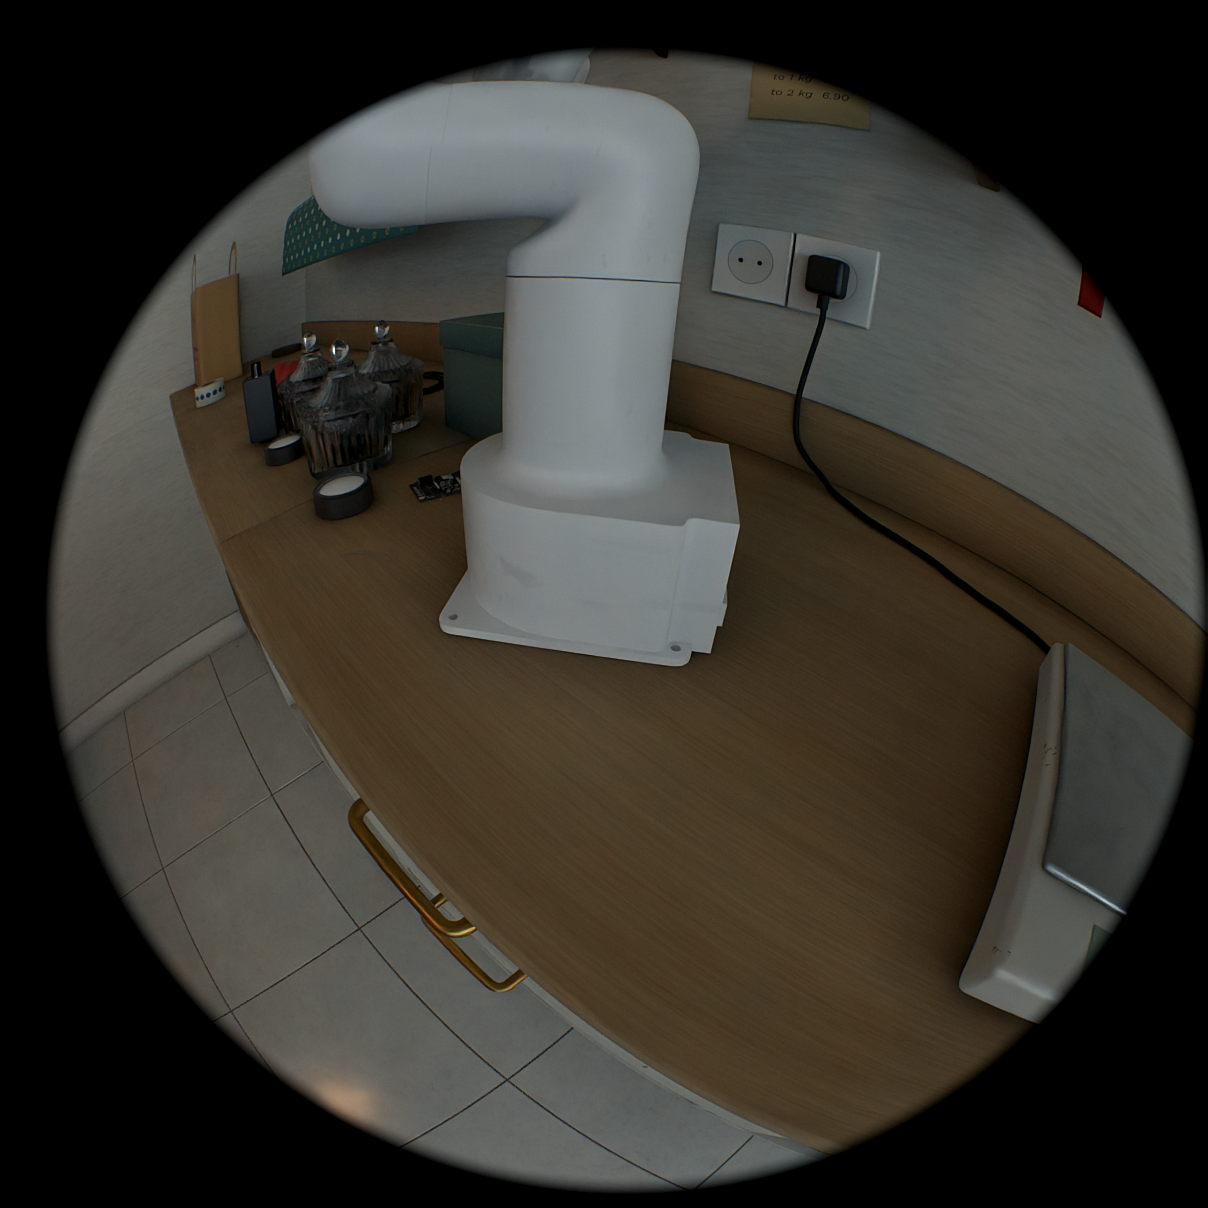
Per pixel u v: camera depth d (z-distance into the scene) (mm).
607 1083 665
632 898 169
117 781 913
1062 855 133
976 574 373
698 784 211
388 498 383
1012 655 293
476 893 164
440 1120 539
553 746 220
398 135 105
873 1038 120
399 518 359
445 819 187
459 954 393
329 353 960
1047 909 121
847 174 304
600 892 170
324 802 1081
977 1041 107
